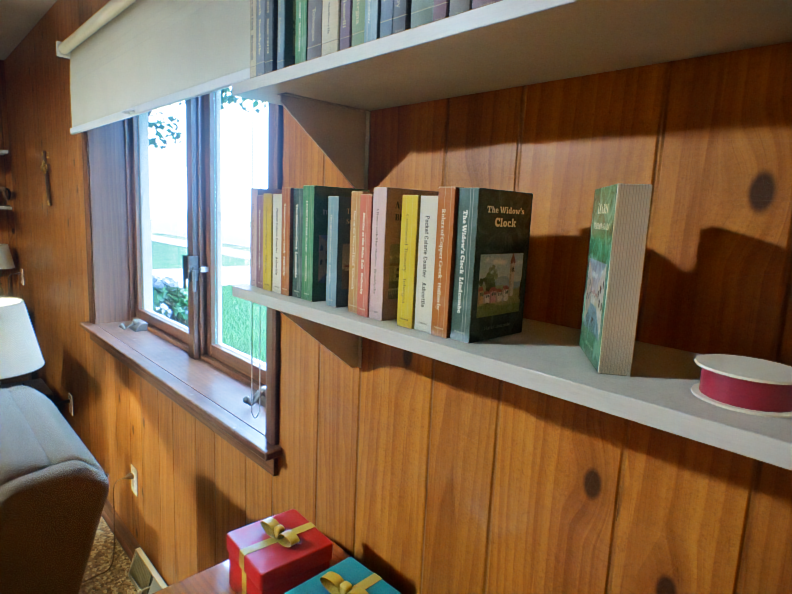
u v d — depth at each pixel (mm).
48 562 964
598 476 692
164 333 2261
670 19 469
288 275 839
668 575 635
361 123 962
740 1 425
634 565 665
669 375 498
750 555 571
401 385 957
